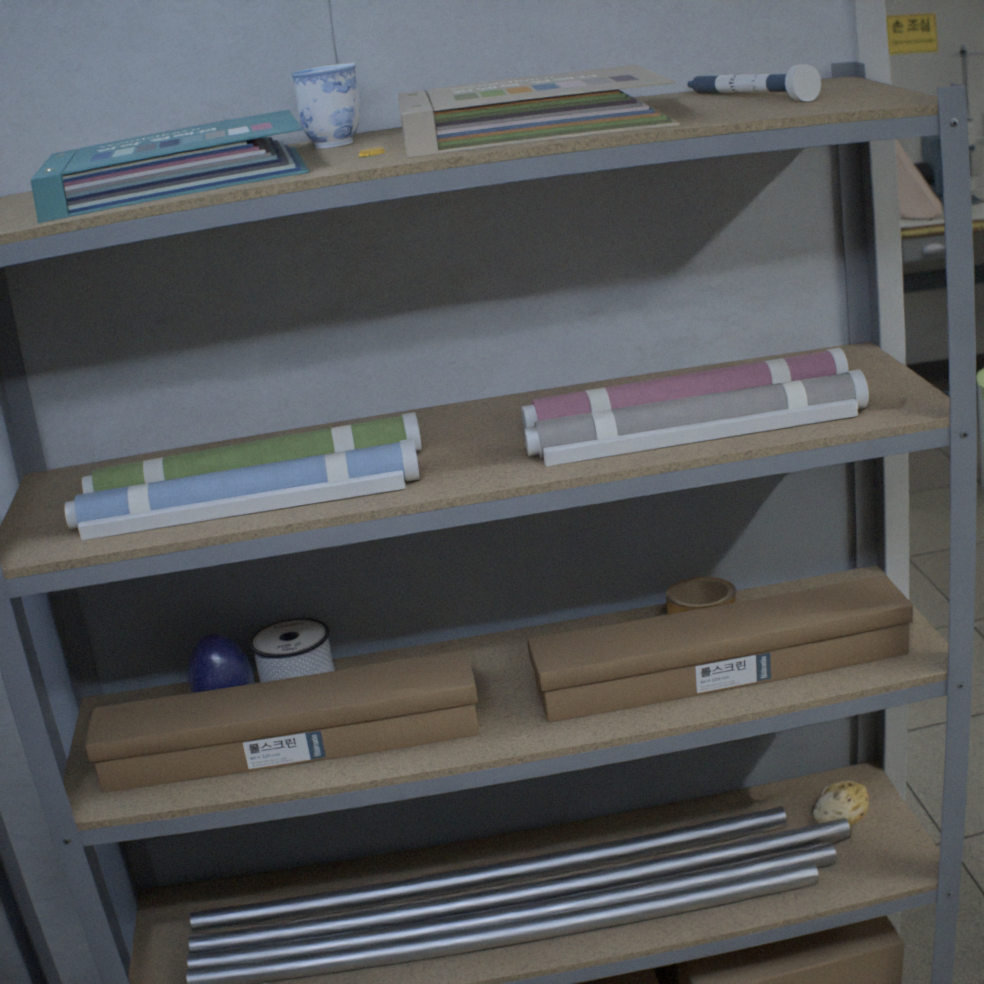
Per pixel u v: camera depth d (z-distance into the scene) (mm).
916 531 4236
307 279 1885
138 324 1872
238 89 1782
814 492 2100
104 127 1773
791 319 1999
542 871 2086
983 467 4422
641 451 1706
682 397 1794
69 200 1487
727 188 1920
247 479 1663
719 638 1834
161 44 1746
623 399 1784
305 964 1922
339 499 1675
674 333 1983
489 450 1769
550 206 1896
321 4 1758
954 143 1568
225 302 1880
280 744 1794
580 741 1787
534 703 1888
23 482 1873
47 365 1873
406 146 1531
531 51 1818
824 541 2131
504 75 1825
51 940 2081
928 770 3077
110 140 1780
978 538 4136
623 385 1797
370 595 2058
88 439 1917
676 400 1720
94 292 1848
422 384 1959
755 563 2127
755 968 2045
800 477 2088
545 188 1886
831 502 2110
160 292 1862
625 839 2114
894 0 4907
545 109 1535
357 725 1800
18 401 1871
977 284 5347
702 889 1975
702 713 1813
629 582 2108
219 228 1843
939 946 1995
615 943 1936
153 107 1774
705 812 2204
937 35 4974
